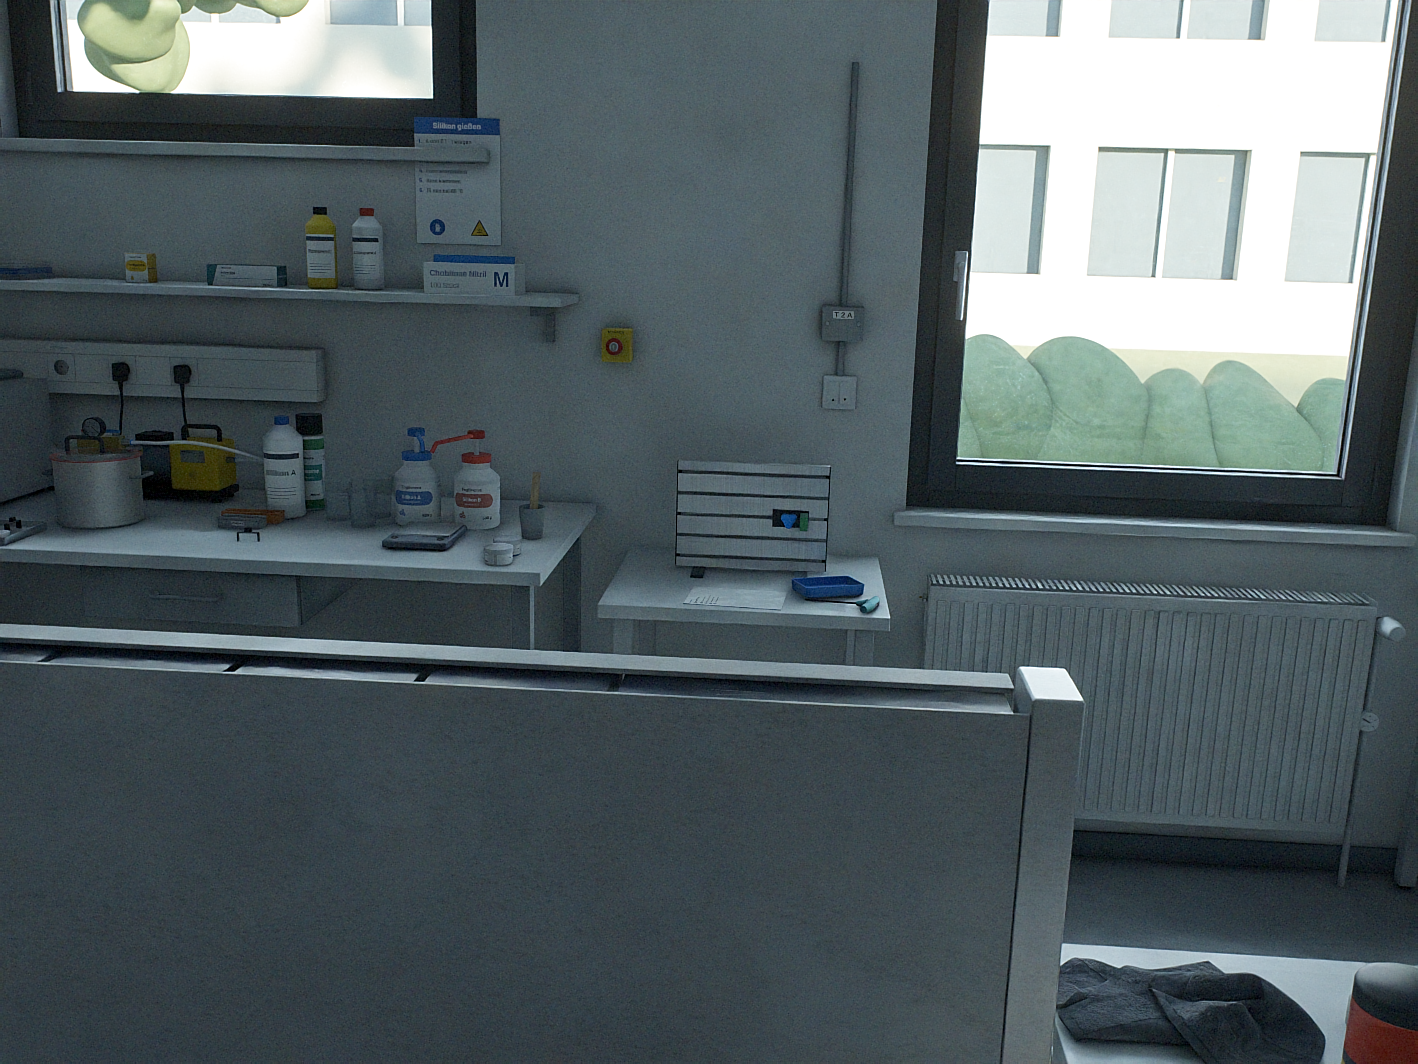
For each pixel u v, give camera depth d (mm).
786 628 3399
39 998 833
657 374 3275
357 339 3313
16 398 3137
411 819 785
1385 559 3241
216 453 3178
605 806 773
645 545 3377
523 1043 814
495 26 3117
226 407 3379
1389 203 3101
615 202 3188
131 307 3339
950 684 801
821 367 3240
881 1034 794
